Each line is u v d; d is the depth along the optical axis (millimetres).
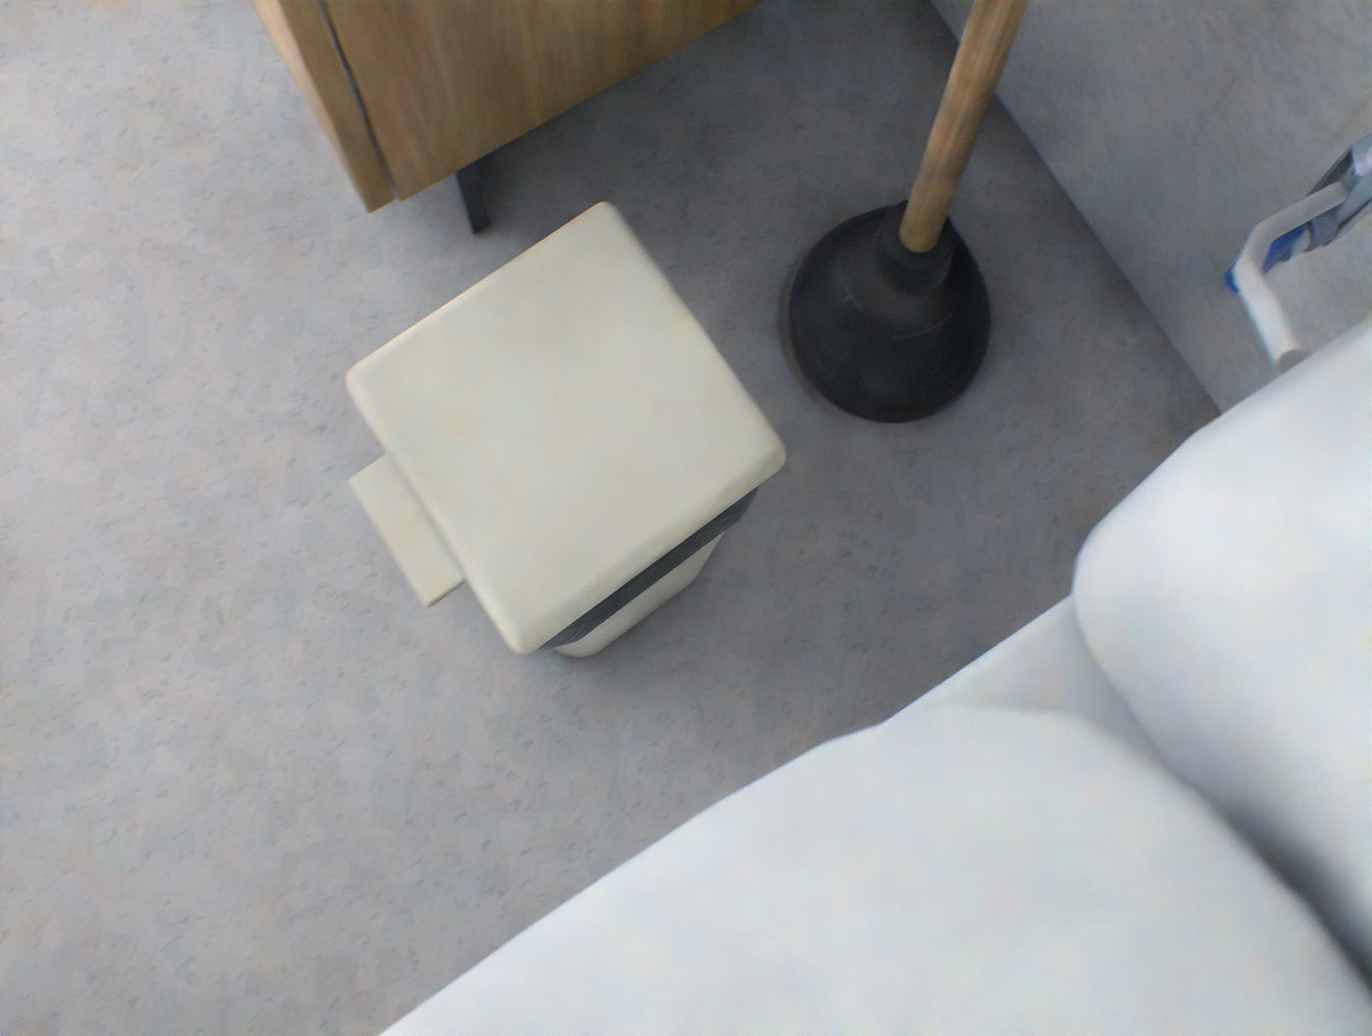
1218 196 732
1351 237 654
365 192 718
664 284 609
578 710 769
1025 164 877
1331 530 294
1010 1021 280
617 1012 281
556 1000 282
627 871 297
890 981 282
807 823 294
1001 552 803
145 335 824
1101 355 841
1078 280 855
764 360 833
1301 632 290
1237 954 287
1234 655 302
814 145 876
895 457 818
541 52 703
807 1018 280
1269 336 387
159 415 810
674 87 885
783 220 860
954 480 815
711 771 761
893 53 898
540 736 764
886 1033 279
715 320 839
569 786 757
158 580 782
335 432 811
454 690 769
